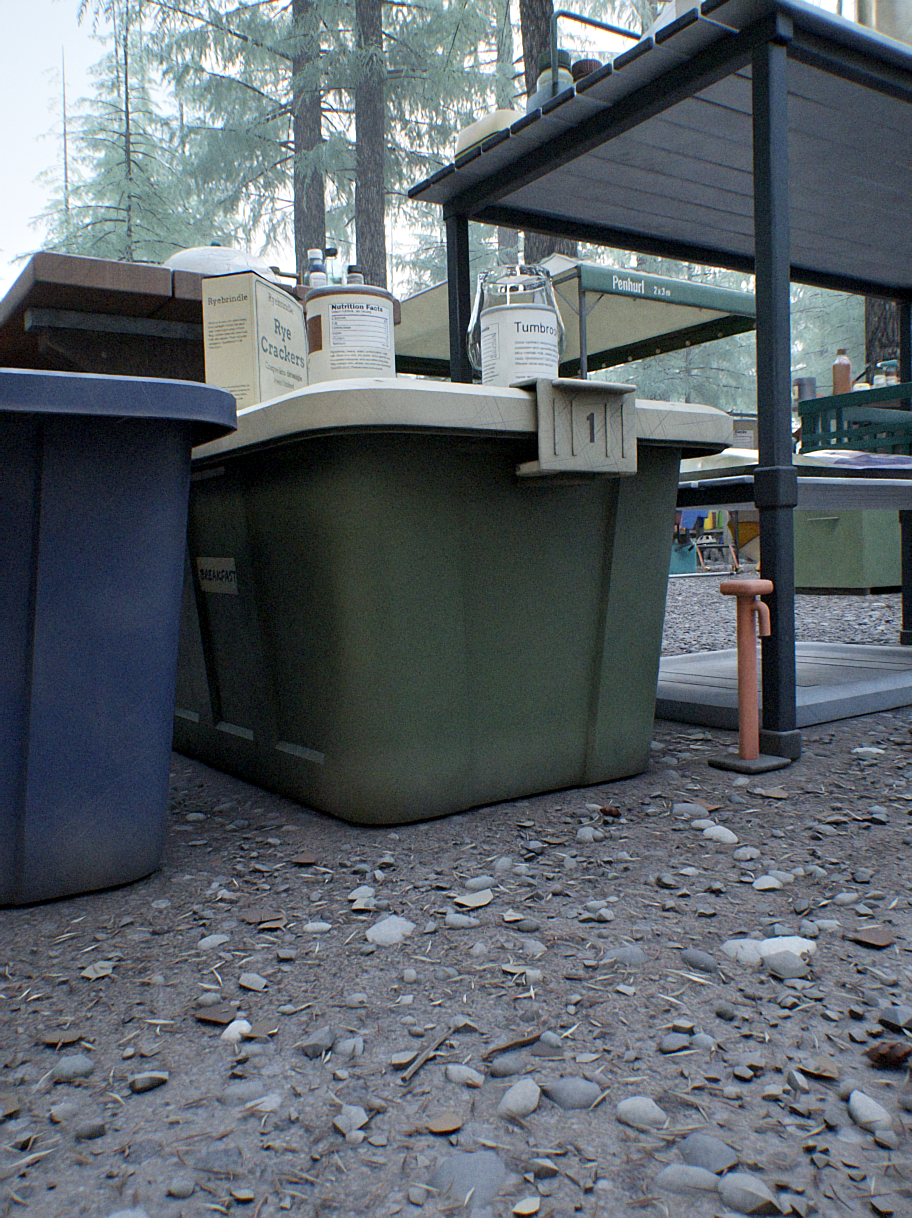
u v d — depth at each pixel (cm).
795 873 65.3
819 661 155.6
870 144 124.3
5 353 285.1
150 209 1664.3
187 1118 38.5
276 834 78.4
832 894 60.6
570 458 75.3
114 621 62.3
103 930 59.1
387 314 85.1
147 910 61.7
